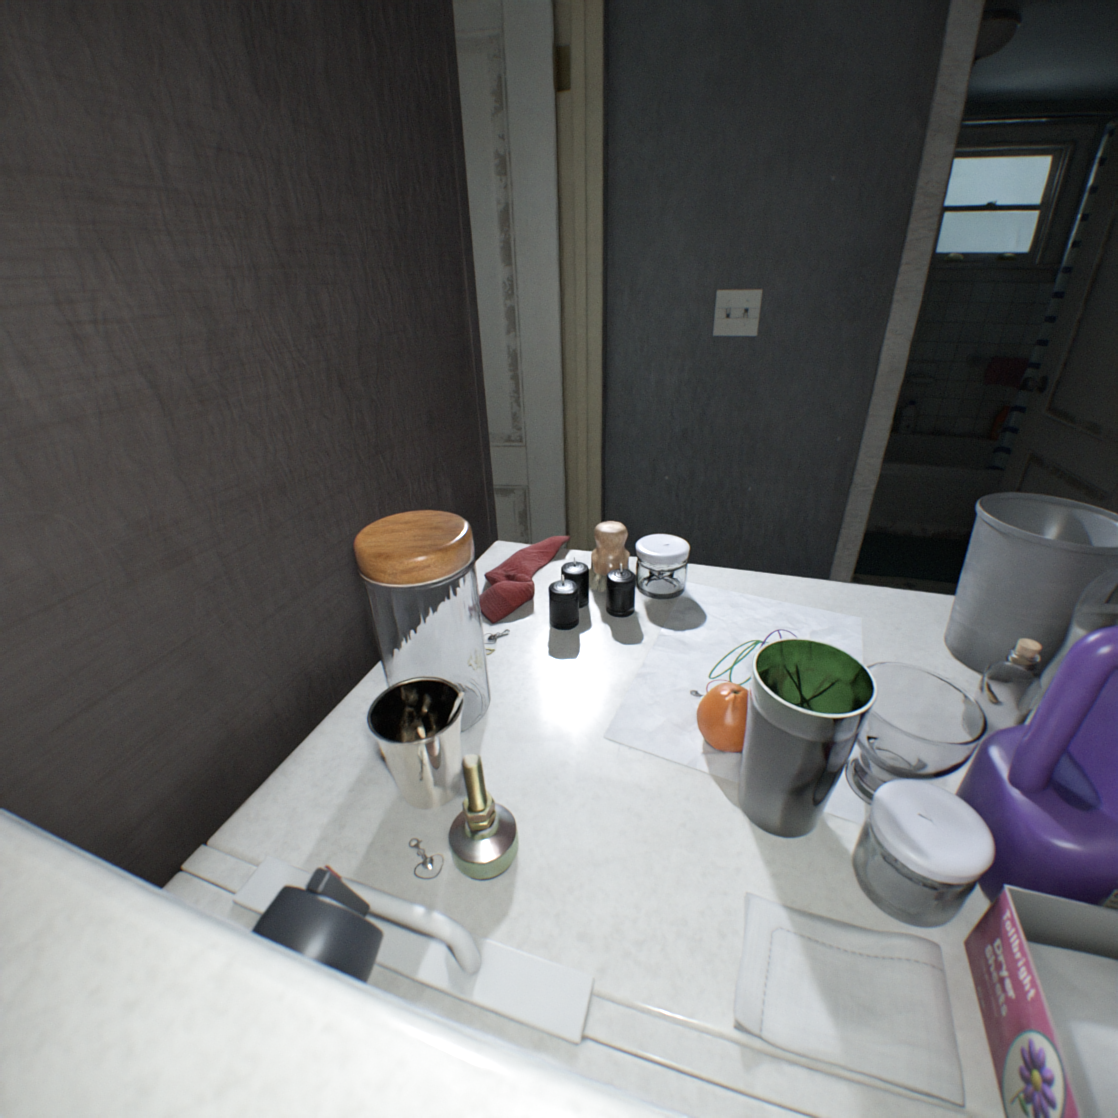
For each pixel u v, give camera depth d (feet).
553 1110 0.411
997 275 9.104
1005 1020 0.808
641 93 4.039
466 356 2.470
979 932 0.939
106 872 0.611
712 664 1.780
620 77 4.032
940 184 3.693
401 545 1.270
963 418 10.305
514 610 2.068
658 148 4.175
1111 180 5.074
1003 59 6.484
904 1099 0.787
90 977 0.502
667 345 4.847
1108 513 1.553
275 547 1.528
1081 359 5.442
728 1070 0.838
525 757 1.455
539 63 3.861
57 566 1.000
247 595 1.452
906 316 4.126
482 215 4.413
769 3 3.555
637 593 2.209
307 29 1.372
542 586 2.285
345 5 1.482
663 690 1.675
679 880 1.133
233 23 1.173
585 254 4.490
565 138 4.167
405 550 1.245
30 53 0.834
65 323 0.959
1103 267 5.167
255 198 1.310
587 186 4.278
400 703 1.348
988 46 5.501
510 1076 0.434
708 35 3.746
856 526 4.999
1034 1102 0.700
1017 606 1.527
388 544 1.277
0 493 0.898
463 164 2.206
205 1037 0.460
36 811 1.001
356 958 0.747
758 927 1.023
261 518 1.467
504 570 2.355
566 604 1.935
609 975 0.974
